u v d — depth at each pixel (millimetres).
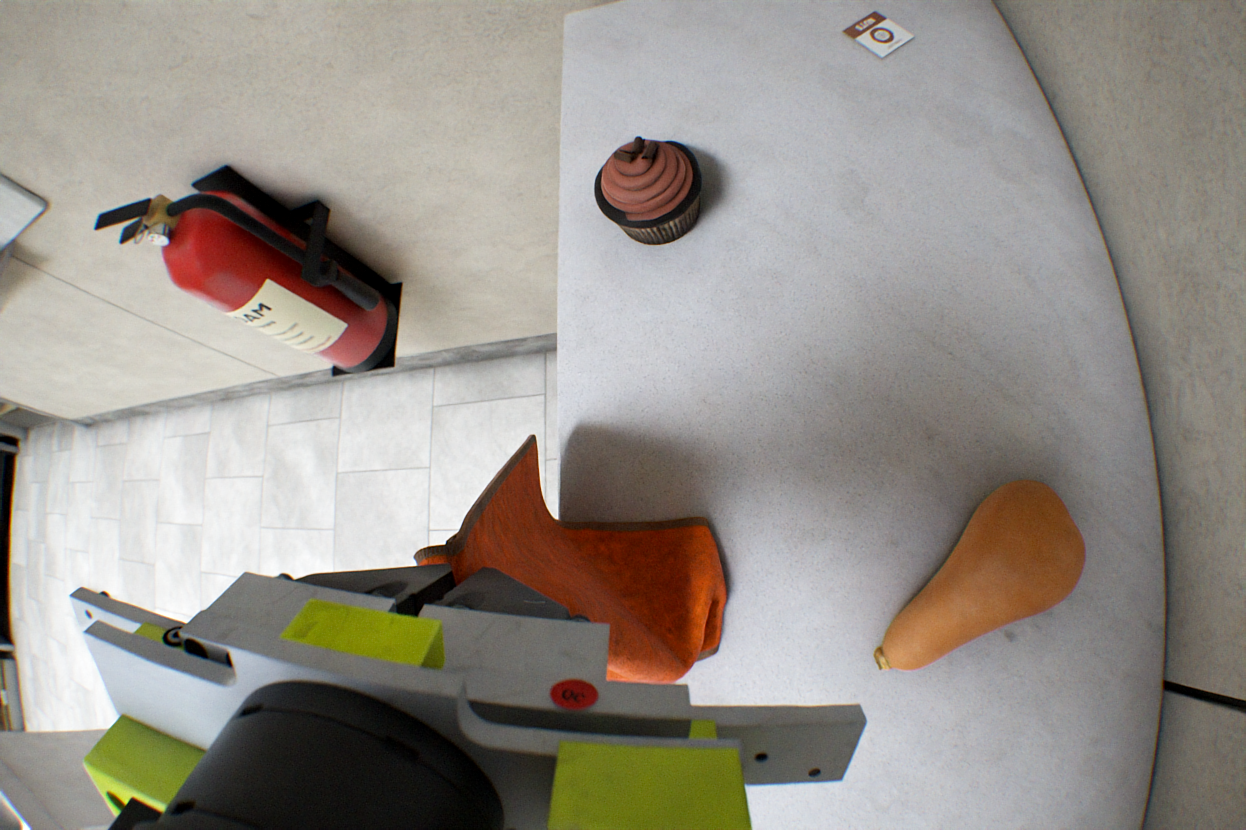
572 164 418
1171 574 241
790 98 384
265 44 487
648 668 263
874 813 265
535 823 97
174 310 1068
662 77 418
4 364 1237
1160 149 213
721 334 357
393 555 1418
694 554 318
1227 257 175
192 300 1035
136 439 1857
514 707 102
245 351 1327
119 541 1777
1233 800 124
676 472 345
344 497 1499
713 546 321
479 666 113
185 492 1699
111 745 89
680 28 427
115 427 1928
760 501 328
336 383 1595
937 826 252
